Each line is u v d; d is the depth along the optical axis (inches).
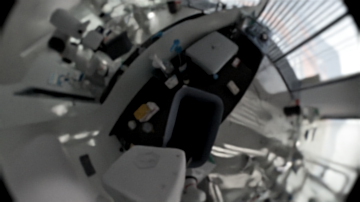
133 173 2.11
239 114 48.95
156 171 2.50
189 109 12.57
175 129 12.10
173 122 7.27
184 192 47.06
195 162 7.46
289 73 38.35
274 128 40.65
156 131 20.21
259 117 45.61
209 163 22.99
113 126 18.58
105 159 14.26
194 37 15.92
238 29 19.49
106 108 12.52
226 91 18.83
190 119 12.52
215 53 14.70
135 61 11.11
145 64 13.53
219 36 14.92
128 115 21.11
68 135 4.61
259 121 45.28
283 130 36.75
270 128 41.91
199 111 11.48
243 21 14.66
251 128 46.18
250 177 38.55
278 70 42.05
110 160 15.97
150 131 20.41
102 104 10.90
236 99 18.29
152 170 2.53
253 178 37.25
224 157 47.30
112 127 18.94
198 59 15.17
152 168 2.66
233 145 47.35
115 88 11.65
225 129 49.59
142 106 15.53
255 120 46.13
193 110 12.66
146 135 20.47
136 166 2.64
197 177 19.56
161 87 20.98
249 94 48.72
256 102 47.17
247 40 19.54
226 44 14.53
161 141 6.99
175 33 11.52
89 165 7.81
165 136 6.62
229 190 40.39
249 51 23.11
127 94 15.84
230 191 39.83
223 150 48.14
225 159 46.94
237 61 18.43
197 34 15.40
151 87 20.35
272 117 42.48
